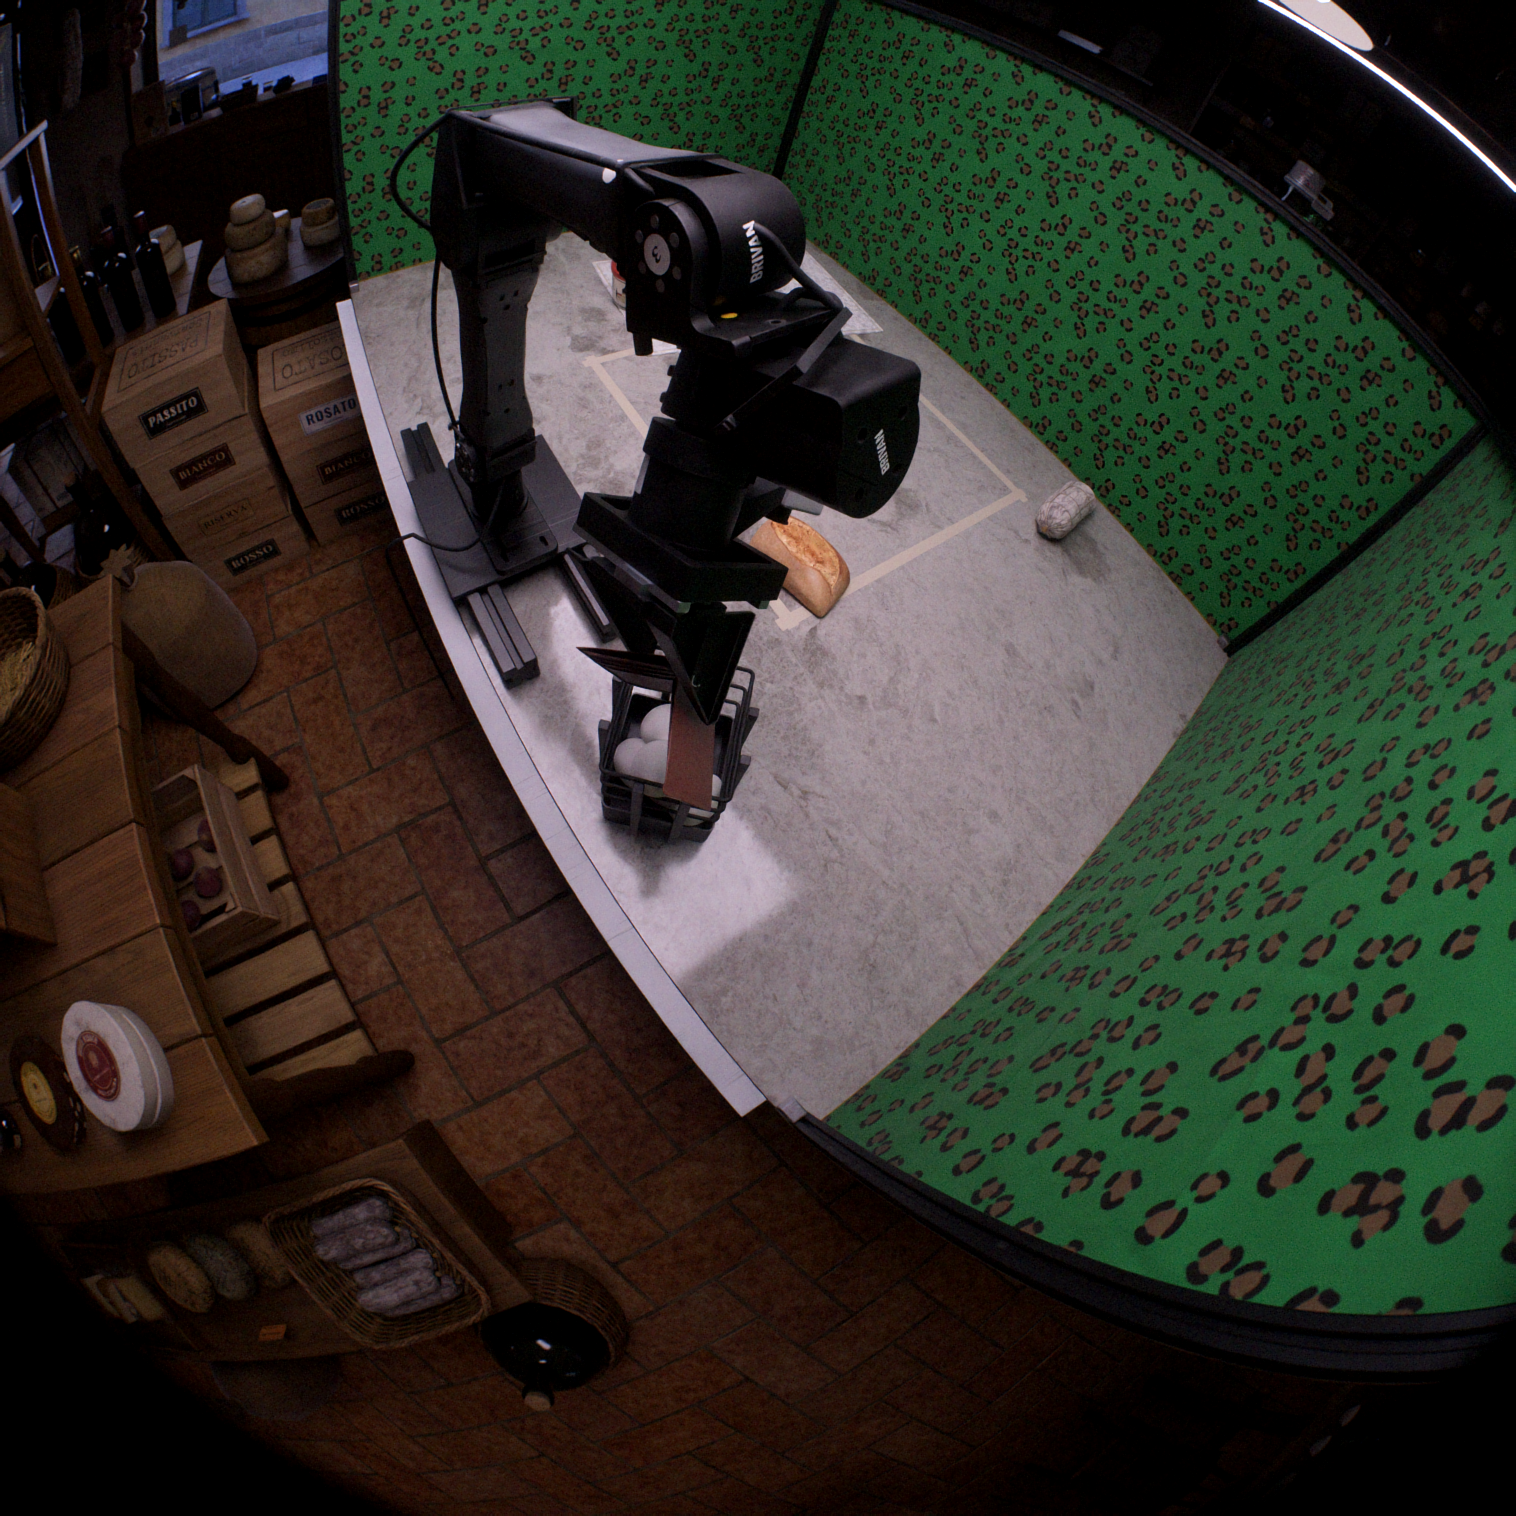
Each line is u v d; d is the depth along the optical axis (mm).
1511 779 173
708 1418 471
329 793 1140
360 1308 292
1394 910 195
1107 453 1039
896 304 1268
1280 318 703
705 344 243
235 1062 373
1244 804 461
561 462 799
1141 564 1027
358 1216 403
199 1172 452
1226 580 940
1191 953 328
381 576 1477
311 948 799
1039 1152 240
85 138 901
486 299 401
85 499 824
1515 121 975
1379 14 1248
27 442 808
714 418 287
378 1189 468
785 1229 873
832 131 1169
